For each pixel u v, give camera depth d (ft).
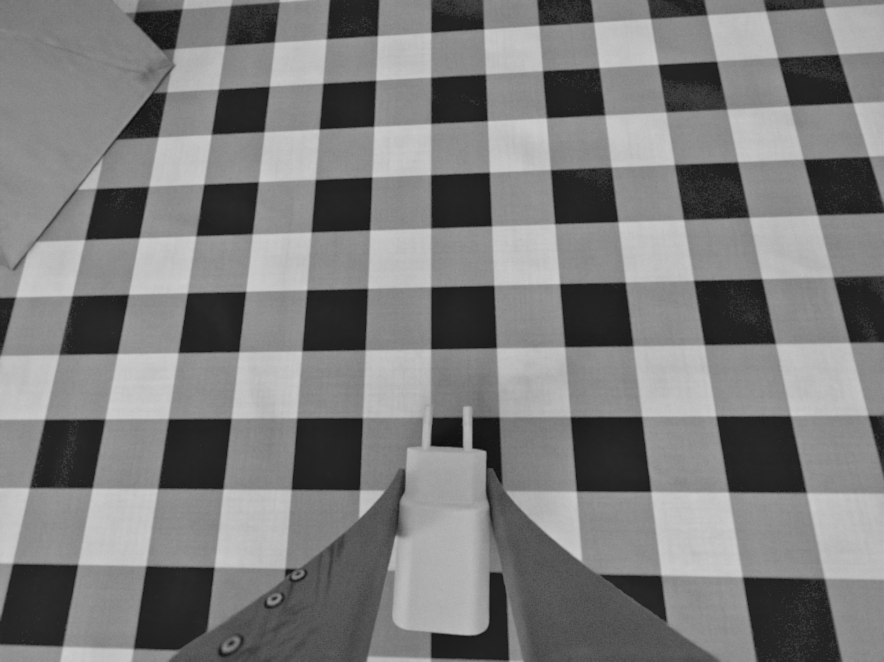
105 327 0.594
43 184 0.618
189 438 0.548
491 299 0.567
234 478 0.531
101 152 0.661
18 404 0.575
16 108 0.573
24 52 0.562
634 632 0.217
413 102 0.655
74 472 0.546
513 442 0.520
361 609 0.243
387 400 0.543
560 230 0.585
